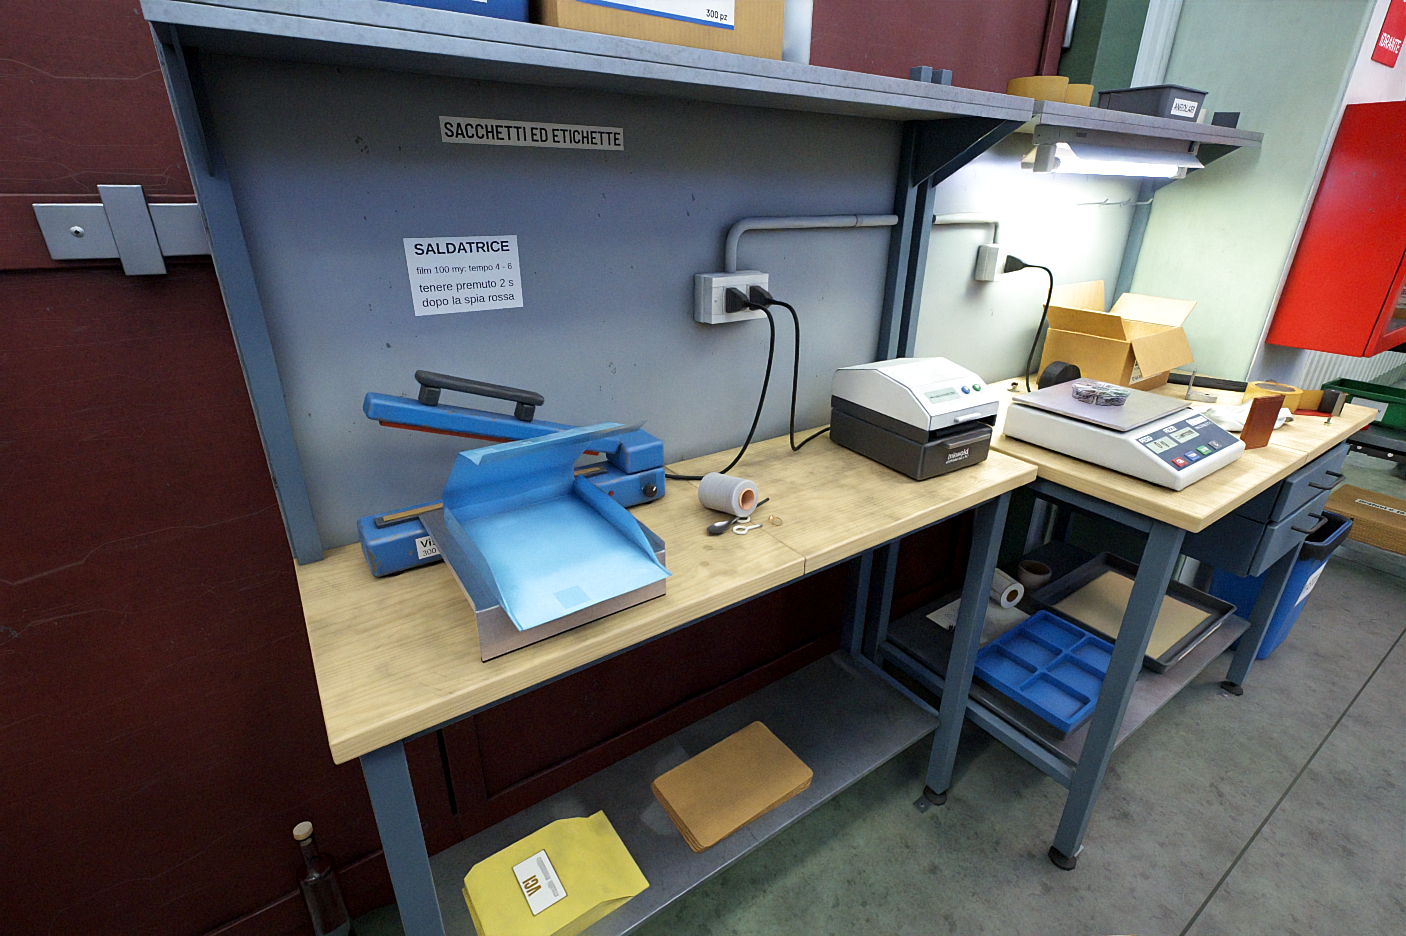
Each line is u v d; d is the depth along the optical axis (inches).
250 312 29.55
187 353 33.72
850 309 53.14
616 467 40.95
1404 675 78.48
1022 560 83.79
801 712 59.01
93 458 32.70
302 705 43.13
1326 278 65.24
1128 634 46.81
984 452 47.61
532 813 49.18
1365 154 61.25
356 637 28.99
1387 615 89.67
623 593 27.87
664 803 49.77
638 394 44.18
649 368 44.01
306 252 31.00
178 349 33.46
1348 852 57.24
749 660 68.79
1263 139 65.63
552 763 57.54
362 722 24.44
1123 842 57.84
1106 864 55.93
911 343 57.16
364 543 32.45
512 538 32.06
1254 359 70.34
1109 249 73.67
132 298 31.82
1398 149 59.48
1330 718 71.88
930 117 47.18
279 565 39.47
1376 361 177.58
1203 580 87.77
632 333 42.40
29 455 31.54
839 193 48.51
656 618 30.80
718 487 39.02
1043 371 61.59
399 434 36.13
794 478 45.47
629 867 45.27
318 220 30.86
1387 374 190.93
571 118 35.90
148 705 37.90
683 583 33.27
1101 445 46.94
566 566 29.78
